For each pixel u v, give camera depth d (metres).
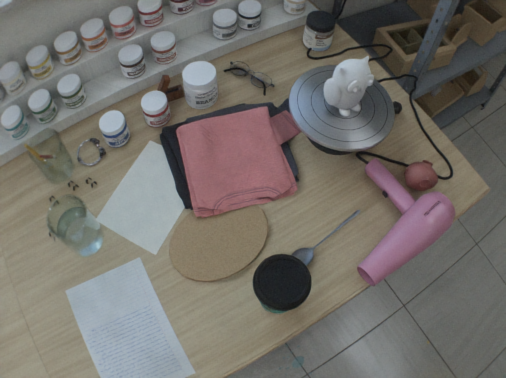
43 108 0.779
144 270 0.721
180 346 0.660
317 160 0.865
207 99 0.881
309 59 1.008
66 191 0.783
